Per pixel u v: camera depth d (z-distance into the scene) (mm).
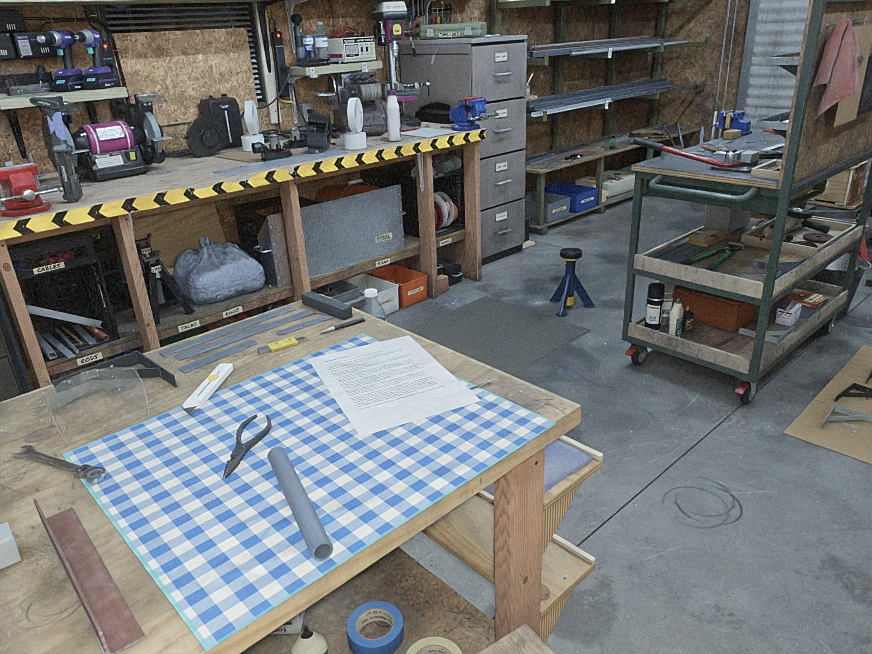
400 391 1130
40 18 2700
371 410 1078
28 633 704
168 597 738
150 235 2956
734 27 5348
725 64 5488
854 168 3794
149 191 2425
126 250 2434
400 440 997
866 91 2273
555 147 5131
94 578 767
